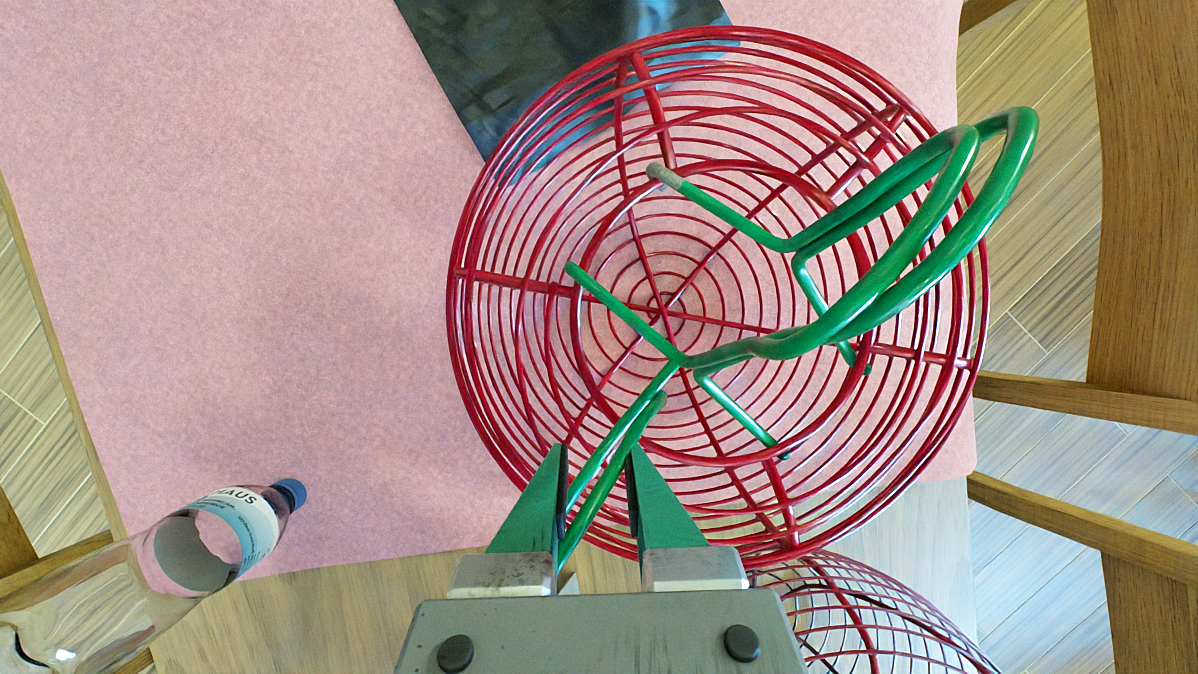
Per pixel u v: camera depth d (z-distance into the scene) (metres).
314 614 0.431
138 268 0.385
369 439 0.405
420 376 0.397
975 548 1.226
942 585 0.429
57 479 1.192
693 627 0.087
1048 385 0.519
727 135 0.373
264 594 0.428
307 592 0.428
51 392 1.162
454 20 0.356
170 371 0.396
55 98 0.367
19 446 1.180
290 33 0.361
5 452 1.182
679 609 0.090
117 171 0.374
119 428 0.403
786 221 0.381
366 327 0.392
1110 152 0.463
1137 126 0.437
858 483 0.411
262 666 0.438
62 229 0.381
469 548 0.423
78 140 0.371
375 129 0.371
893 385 0.395
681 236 0.383
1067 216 1.113
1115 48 0.439
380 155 0.374
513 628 0.087
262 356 0.395
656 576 0.105
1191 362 0.411
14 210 0.382
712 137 0.373
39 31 0.357
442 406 0.401
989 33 1.059
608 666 0.081
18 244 0.386
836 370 0.397
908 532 0.422
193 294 0.388
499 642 0.085
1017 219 1.114
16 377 1.157
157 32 0.359
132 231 0.381
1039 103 1.079
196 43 0.361
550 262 0.386
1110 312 0.476
